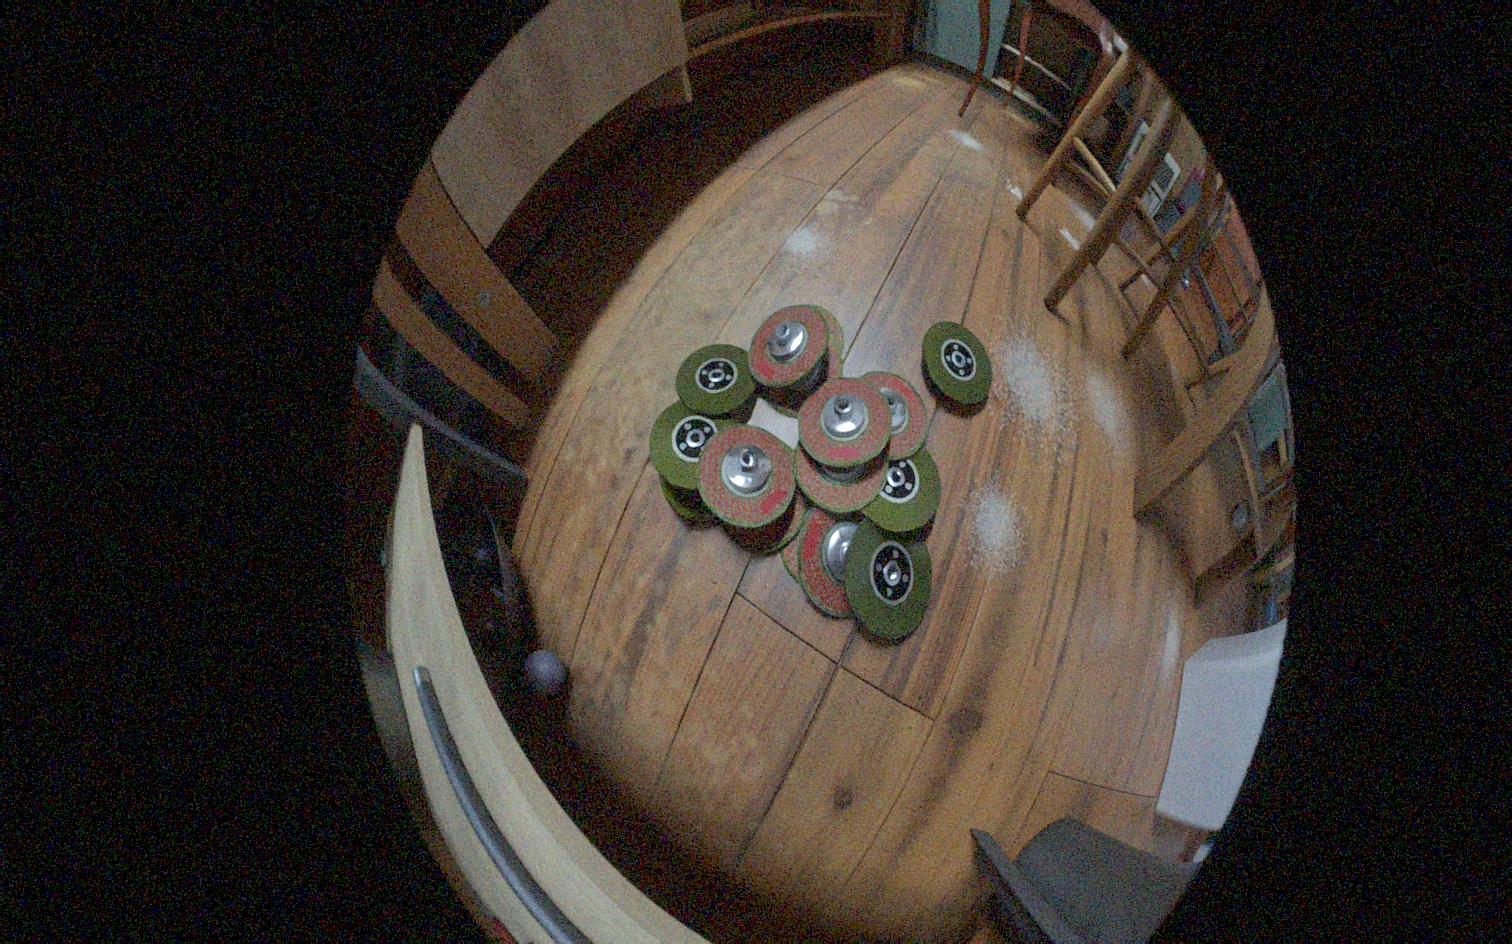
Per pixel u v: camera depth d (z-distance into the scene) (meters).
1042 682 0.309
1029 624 0.325
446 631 0.076
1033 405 0.386
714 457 0.318
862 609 0.296
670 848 0.263
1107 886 0.090
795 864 0.267
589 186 0.553
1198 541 0.339
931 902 0.246
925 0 0.455
